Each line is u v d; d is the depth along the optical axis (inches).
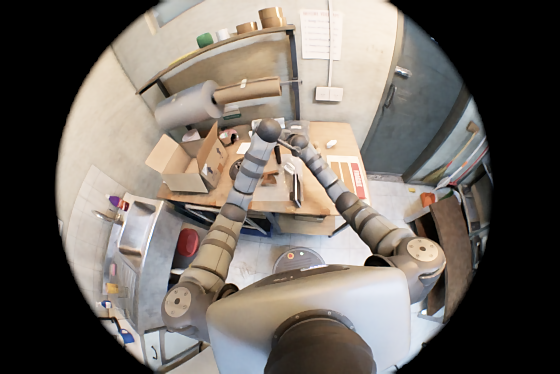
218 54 20.83
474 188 26.76
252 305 3.91
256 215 49.65
